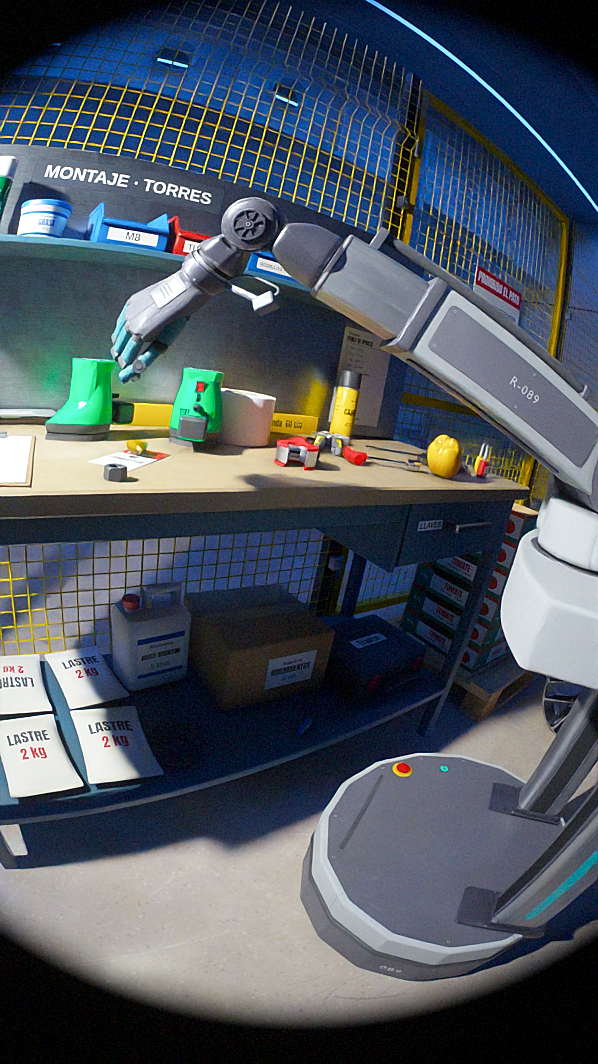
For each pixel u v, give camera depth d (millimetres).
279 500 737
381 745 1414
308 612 1359
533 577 506
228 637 1157
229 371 1214
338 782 1229
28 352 895
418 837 791
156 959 561
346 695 1317
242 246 468
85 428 798
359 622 1556
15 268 801
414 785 951
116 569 2264
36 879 660
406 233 1476
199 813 1027
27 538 555
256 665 1162
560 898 478
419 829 814
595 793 496
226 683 1130
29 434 797
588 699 761
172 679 1210
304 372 1349
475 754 1395
